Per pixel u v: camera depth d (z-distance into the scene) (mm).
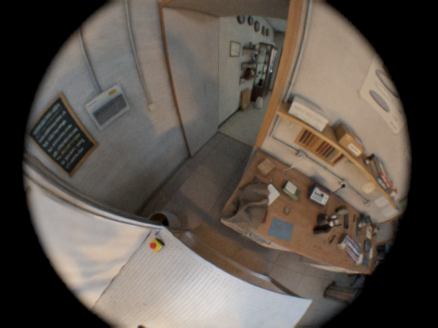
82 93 319
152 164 1310
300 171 833
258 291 366
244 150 2098
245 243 1217
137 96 739
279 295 322
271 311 251
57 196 77
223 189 1663
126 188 1060
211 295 365
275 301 298
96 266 197
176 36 587
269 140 837
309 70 334
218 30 829
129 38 345
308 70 338
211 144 2178
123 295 249
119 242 343
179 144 1611
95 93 410
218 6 388
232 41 1173
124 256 398
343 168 517
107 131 645
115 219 268
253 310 279
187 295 356
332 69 244
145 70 650
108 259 280
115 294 228
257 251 1142
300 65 346
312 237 518
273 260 1043
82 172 526
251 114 2851
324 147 551
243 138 2286
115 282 296
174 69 834
